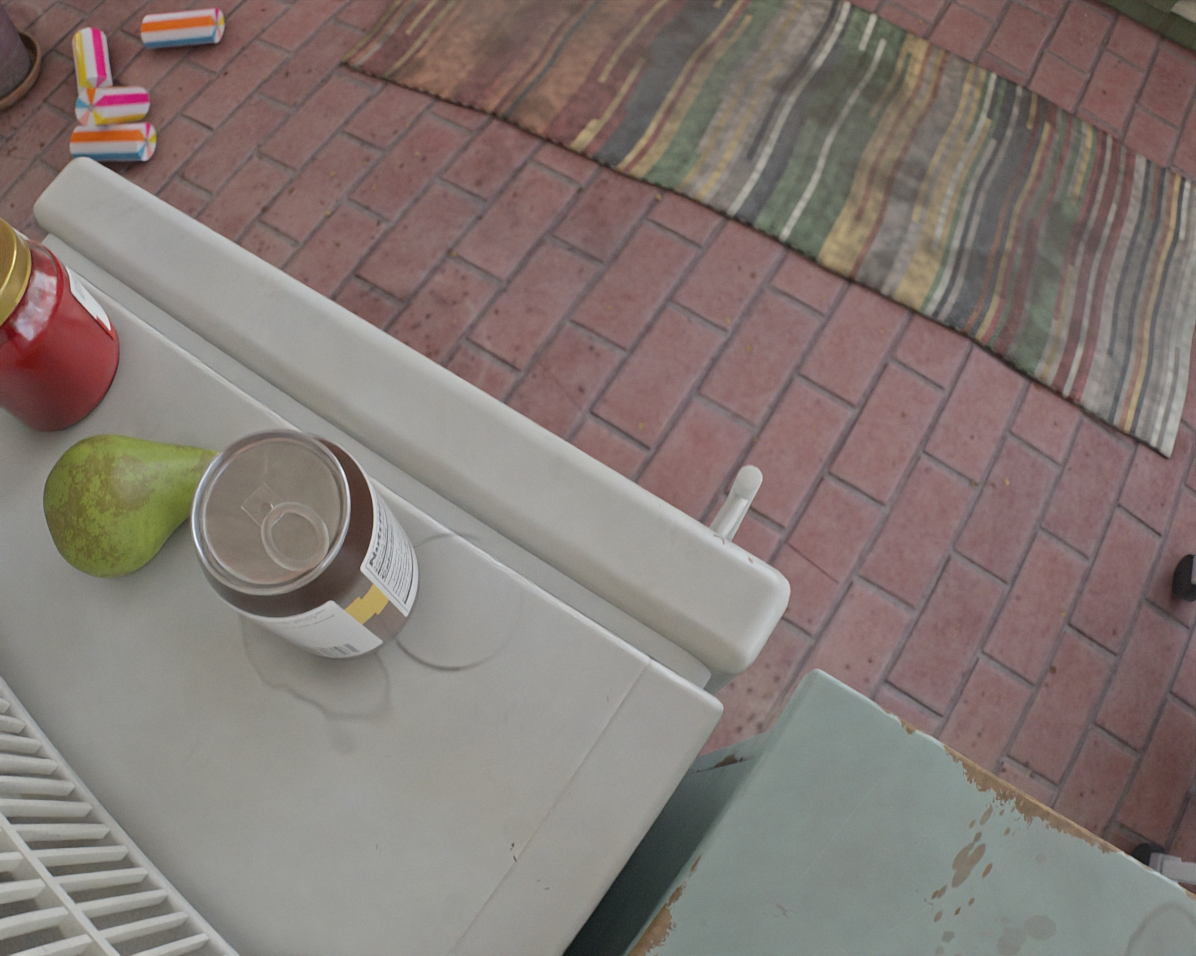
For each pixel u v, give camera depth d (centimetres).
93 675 38.7
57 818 34.4
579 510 41.7
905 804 35.3
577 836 37.0
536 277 140.3
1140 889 33.8
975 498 129.9
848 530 128.3
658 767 37.9
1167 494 129.9
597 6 158.4
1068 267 141.8
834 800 35.4
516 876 36.4
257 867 36.3
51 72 157.7
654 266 141.1
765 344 137.1
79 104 137.2
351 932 35.5
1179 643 122.4
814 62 154.5
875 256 141.0
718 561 41.0
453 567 40.5
